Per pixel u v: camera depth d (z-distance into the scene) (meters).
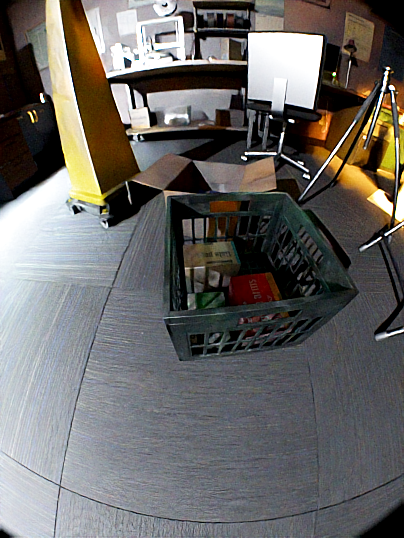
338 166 1.399
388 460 0.191
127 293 0.600
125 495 0.239
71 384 0.411
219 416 0.361
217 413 0.366
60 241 0.811
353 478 0.197
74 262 0.709
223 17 0.871
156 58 1.055
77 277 0.656
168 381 0.423
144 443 0.325
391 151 1.291
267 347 0.424
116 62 1.117
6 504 0.150
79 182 0.776
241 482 0.255
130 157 0.805
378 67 0.882
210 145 1.675
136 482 0.262
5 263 0.745
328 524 0.137
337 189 1.052
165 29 1.095
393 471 0.164
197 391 0.404
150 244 0.746
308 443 0.288
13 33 0.776
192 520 0.202
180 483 0.263
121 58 1.091
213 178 0.870
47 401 0.373
